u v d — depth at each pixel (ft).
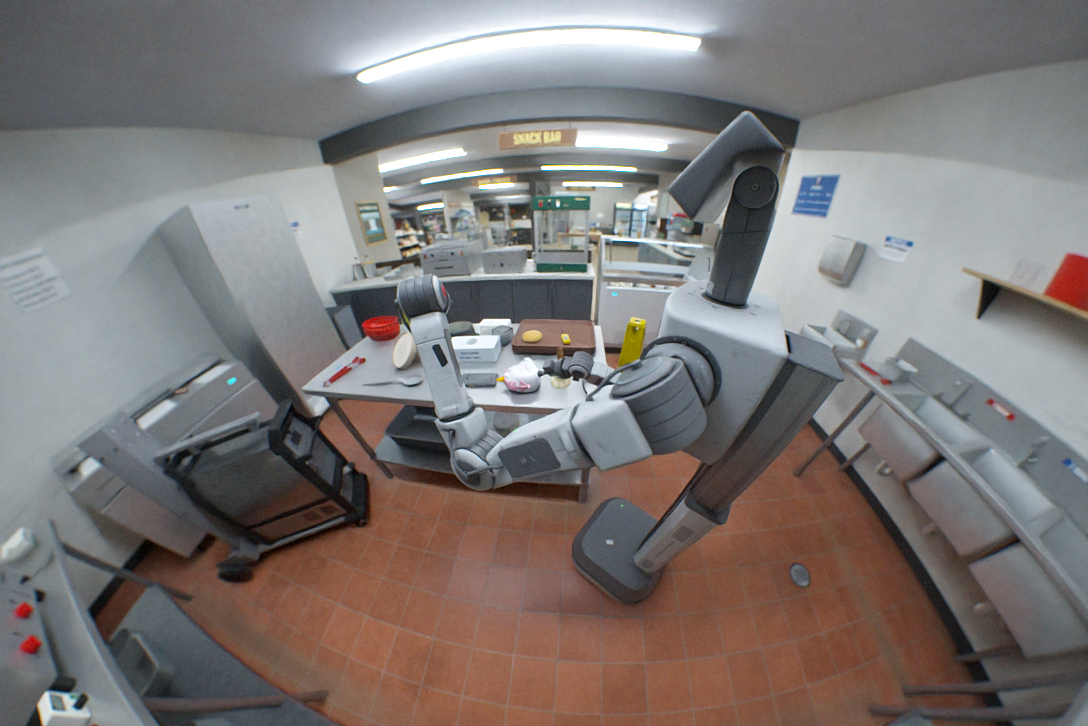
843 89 2.843
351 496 4.014
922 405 2.774
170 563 2.354
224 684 1.154
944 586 1.822
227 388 3.677
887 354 3.706
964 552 1.295
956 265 2.135
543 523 4.343
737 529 3.969
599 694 2.227
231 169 3.785
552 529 4.248
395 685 2.135
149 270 2.580
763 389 0.855
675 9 2.291
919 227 2.669
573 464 1.064
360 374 3.346
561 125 8.737
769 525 3.923
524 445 1.130
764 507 4.242
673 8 2.277
